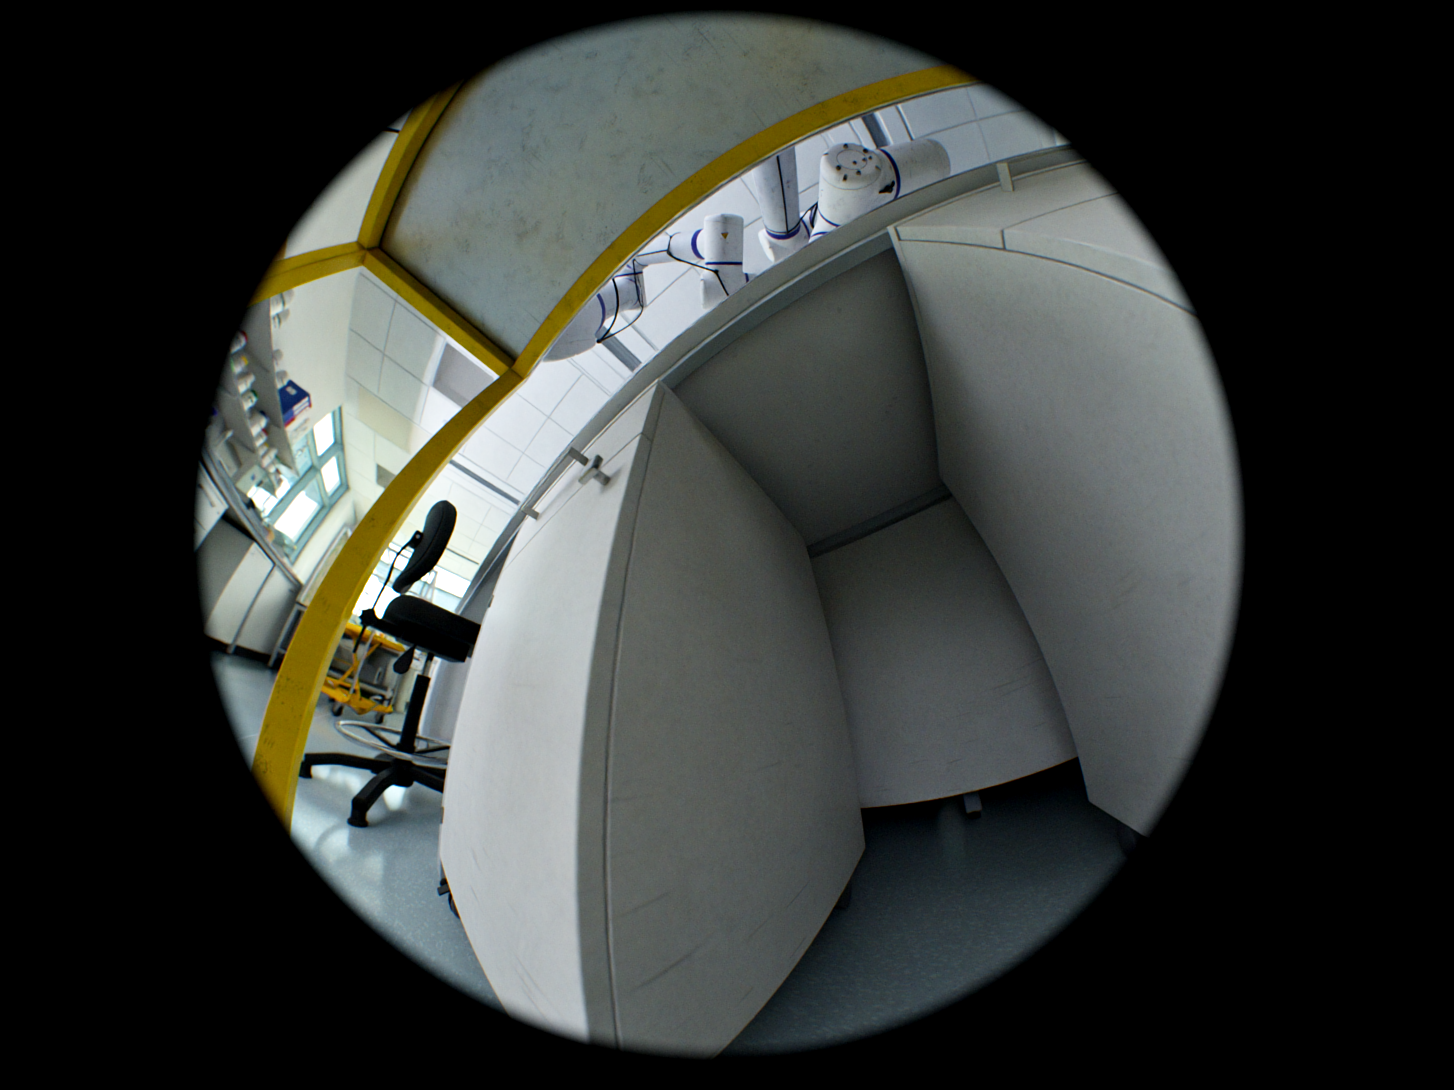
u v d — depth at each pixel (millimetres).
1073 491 169
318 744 335
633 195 229
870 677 605
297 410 750
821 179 253
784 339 401
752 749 222
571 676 152
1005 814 306
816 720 359
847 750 416
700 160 198
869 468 633
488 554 841
